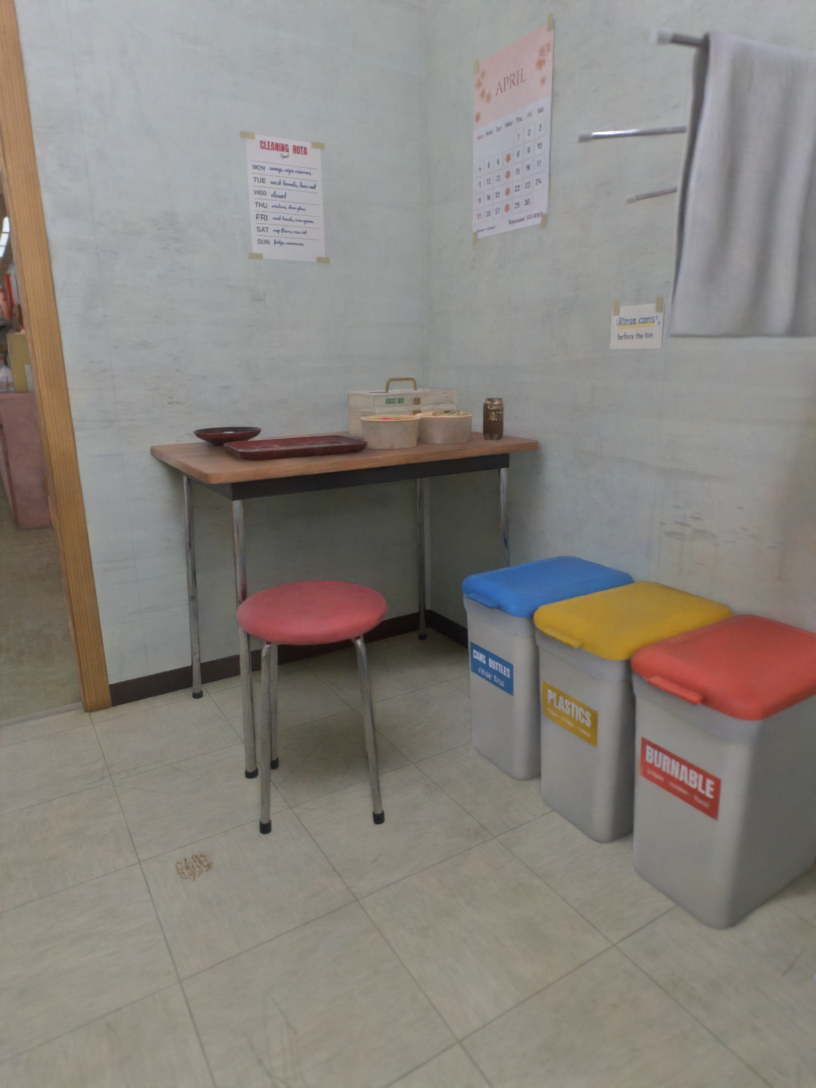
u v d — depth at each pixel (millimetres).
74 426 1701
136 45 1600
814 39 1113
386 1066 919
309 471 1428
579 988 1028
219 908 1189
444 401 1873
